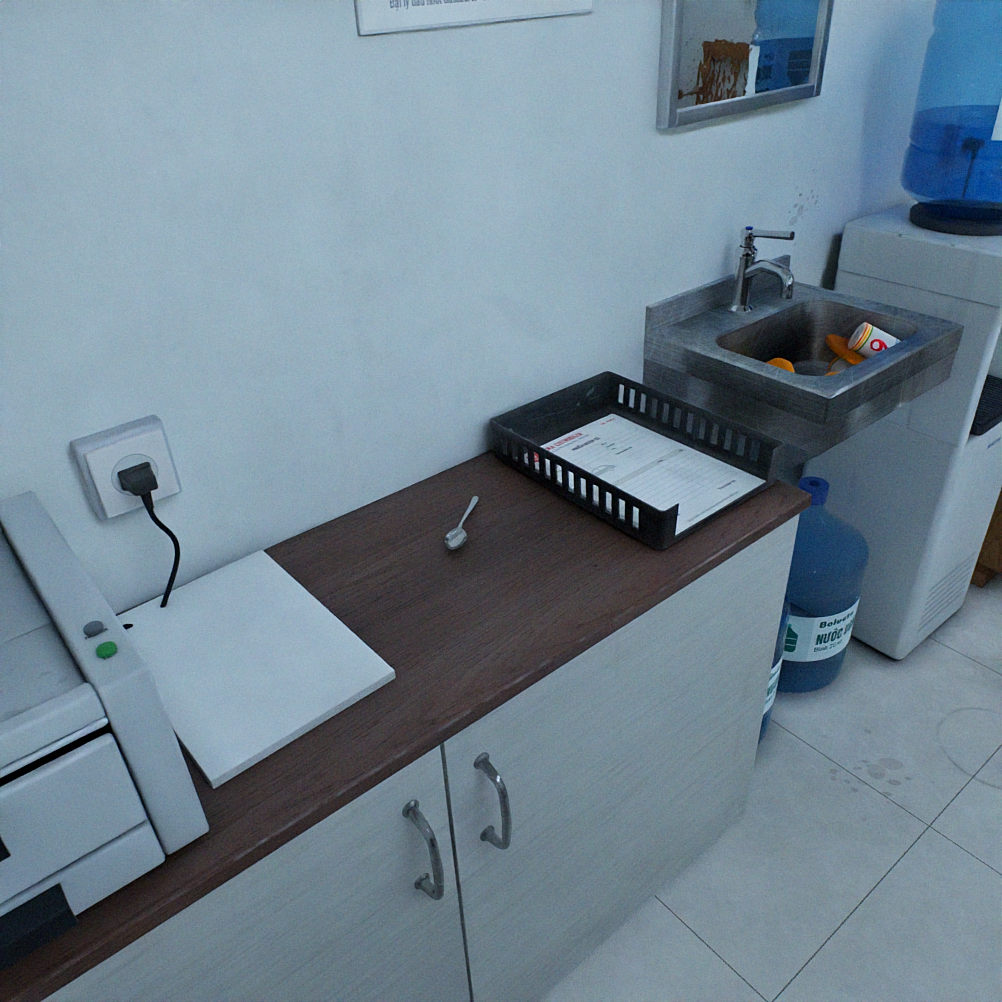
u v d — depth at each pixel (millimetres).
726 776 1409
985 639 2007
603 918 1317
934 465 1680
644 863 1333
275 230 953
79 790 623
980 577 2157
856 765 1716
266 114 895
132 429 919
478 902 1042
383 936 936
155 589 1039
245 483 1060
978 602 2120
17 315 821
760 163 1460
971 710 1825
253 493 1073
